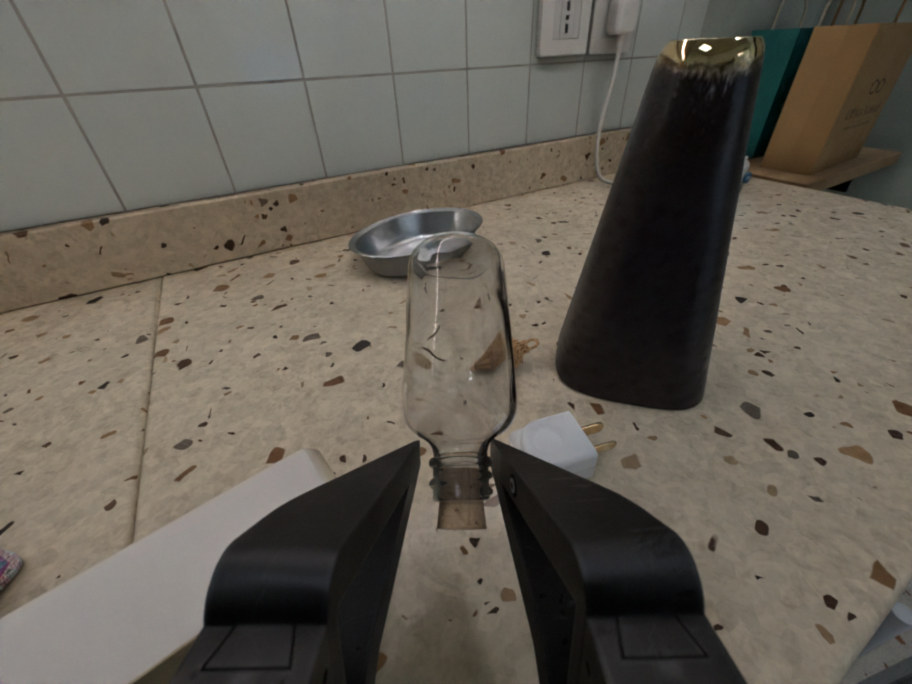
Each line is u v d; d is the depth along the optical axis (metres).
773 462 0.212
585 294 0.240
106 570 0.114
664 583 0.062
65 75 0.323
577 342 0.250
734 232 0.465
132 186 0.379
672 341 0.222
